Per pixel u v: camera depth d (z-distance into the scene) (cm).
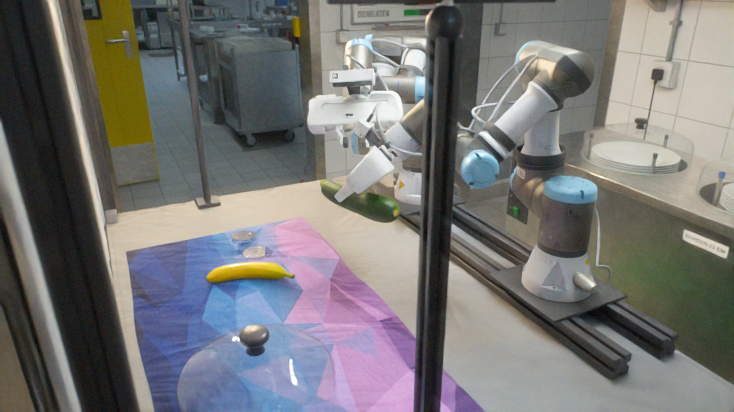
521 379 86.2
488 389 84.1
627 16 212.2
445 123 41.3
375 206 98.1
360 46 120.2
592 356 88.9
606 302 98.2
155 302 106.2
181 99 696.5
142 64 970.0
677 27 193.6
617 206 162.4
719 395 83.0
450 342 94.9
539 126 100.8
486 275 110.9
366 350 92.7
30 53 25.2
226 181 419.4
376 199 98.8
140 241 130.7
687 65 194.4
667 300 152.7
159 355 91.4
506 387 84.5
